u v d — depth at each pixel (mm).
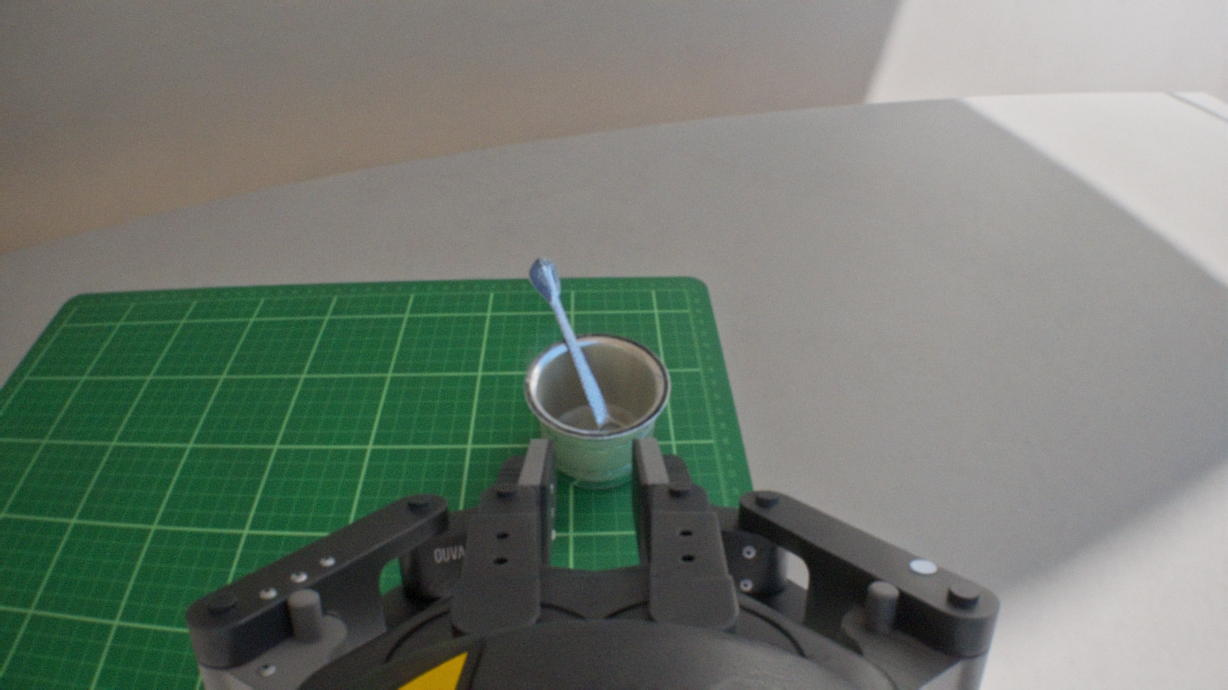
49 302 393
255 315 381
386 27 576
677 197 496
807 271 431
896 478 310
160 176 582
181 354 355
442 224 462
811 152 563
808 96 794
